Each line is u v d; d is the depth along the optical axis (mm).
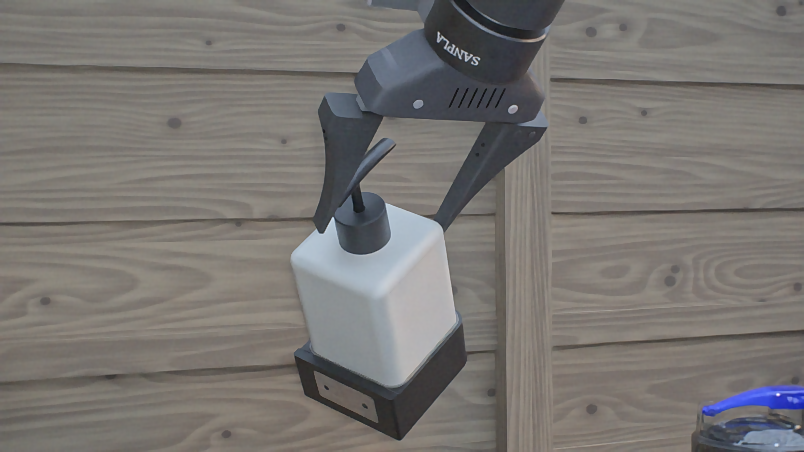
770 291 1111
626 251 1053
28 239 870
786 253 1116
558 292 1030
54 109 875
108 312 892
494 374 1010
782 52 1112
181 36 904
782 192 1109
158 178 904
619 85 1048
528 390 1001
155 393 907
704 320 1081
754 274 1104
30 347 869
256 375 935
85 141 884
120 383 897
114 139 891
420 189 977
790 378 1122
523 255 997
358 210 784
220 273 922
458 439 999
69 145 880
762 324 1104
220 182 921
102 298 890
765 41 1105
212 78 917
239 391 931
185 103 910
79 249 883
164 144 905
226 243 923
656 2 1061
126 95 894
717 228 1088
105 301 891
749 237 1101
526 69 696
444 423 994
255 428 936
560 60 1022
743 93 1095
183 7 909
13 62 861
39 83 871
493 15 660
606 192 1041
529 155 997
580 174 1035
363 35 962
